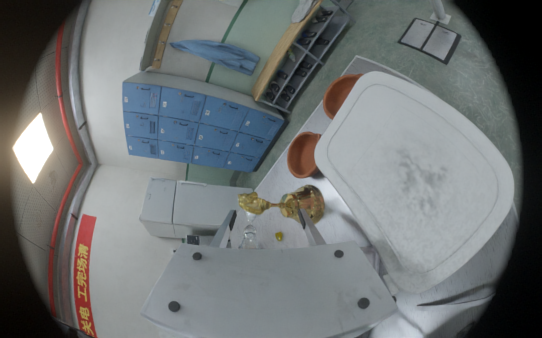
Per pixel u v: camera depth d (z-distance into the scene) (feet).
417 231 0.192
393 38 1.437
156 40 2.251
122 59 2.070
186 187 5.044
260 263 0.238
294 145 0.834
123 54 1.954
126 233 4.022
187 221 4.268
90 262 2.055
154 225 3.880
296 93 4.397
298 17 2.477
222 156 5.467
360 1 1.658
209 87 3.929
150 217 3.603
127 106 2.632
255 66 3.916
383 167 0.297
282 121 4.847
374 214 0.304
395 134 0.267
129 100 2.538
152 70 3.021
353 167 0.380
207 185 5.611
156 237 4.812
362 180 0.350
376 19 1.570
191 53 3.024
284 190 0.995
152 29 1.705
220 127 4.460
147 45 2.024
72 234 1.895
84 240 2.313
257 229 1.254
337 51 3.090
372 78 0.309
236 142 5.108
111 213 3.975
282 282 0.195
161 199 4.195
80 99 1.804
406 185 0.237
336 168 0.434
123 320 1.557
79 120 2.184
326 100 0.625
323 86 3.679
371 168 0.329
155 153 4.337
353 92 0.378
